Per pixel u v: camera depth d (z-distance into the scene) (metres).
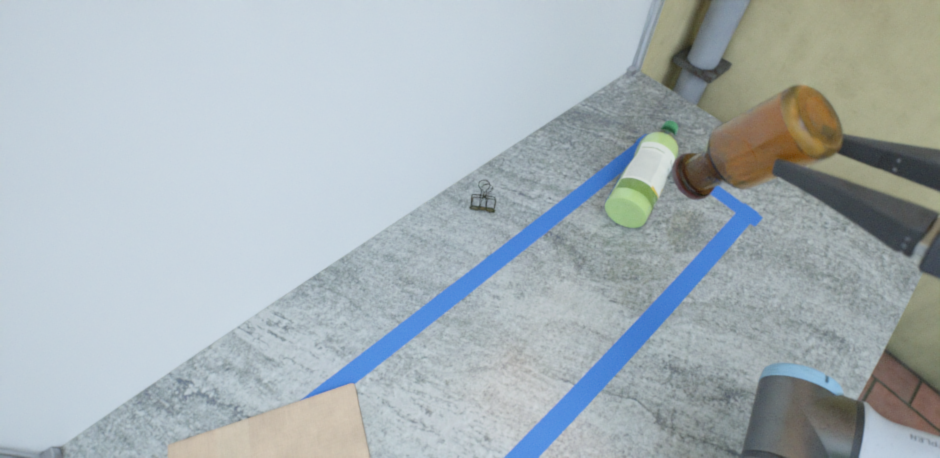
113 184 0.408
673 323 0.700
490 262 0.760
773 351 0.674
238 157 0.491
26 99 0.313
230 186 0.508
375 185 0.697
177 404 0.611
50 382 0.492
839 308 0.717
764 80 1.283
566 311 0.710
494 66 0.707
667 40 1.229
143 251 0.479
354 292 0.723
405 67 0.578
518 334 0.687
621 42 0.953
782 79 1.239
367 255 0.764
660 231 0.804
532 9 0.677
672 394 0.636
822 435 0.426
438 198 0.839
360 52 0.514
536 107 0.886
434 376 0.647
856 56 1.055
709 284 0.742
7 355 0.429
